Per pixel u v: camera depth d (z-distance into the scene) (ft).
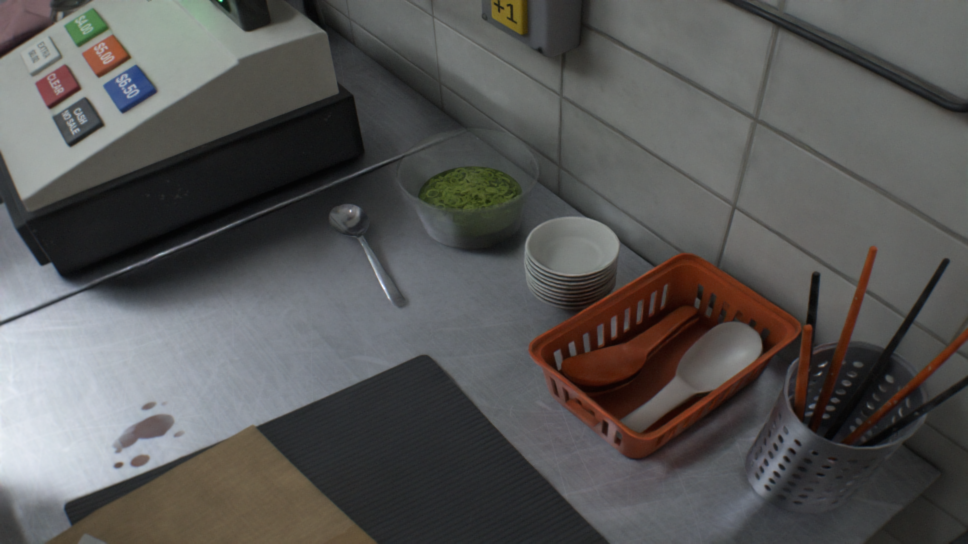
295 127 2.714
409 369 2.228
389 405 2.129
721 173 2.122
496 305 2.436
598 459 2.013
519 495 1.913
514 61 2.646
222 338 2.314
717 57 1.929
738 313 2.248
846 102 1.688
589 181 2.648
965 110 1.422
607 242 2.358
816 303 1.589
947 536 2.039
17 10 3.766
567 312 2.414
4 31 3.688
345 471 1.959
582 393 1.942
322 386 2.190
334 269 2.546
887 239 1.771
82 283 2.465
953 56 1.429
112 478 1.908
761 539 1.808
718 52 1.918
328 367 2.244
